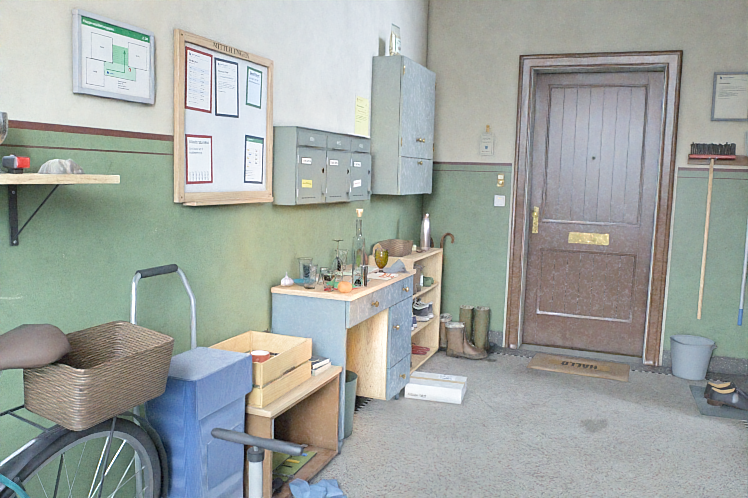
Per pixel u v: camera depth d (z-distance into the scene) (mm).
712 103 4255
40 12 1718
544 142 4913
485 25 4797
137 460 2027
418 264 4687
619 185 4742
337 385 2827
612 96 4699
